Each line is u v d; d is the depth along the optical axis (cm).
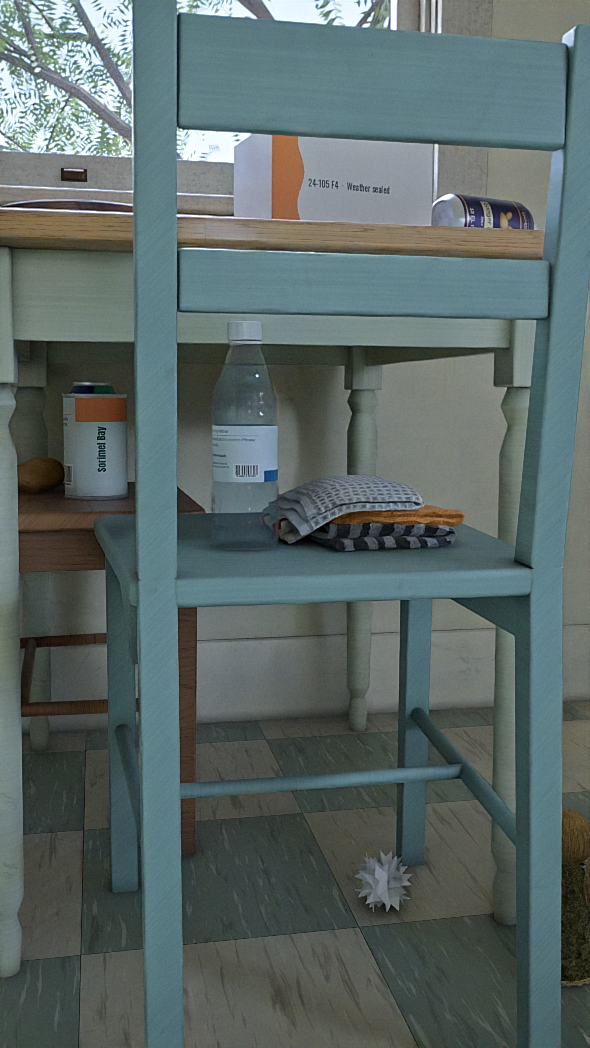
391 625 183.2
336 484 93.3
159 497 73.1
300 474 176.1
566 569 188.6
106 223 86.1
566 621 190.0
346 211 103.9
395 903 112.4
